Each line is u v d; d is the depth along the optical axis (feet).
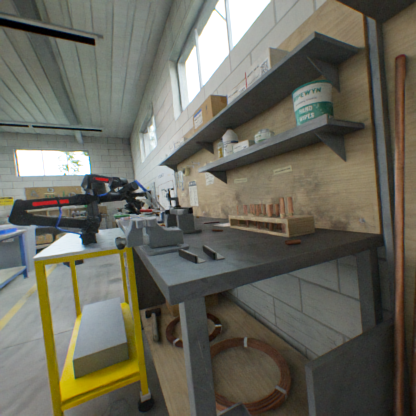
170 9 7.239
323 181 2.750
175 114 8.013
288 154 3.219
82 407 3.274
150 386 3.561
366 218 2.336
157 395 3.385
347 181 2.477
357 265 2.313
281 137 2.534
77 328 4.343
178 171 8.051
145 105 12.545
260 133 3.116
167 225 3.667
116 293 7.465
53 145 18.357
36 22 6.177
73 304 6.849
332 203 2.671
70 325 5.619
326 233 2.514
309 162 2.907
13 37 8.022
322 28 2.553
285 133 2.473
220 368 3.198
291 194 3.248
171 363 3.368
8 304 7.212
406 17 1.854
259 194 3.928
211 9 5.951
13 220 2.656
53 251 2.890
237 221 3.646
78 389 2.872
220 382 2.954
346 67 2.358
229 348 3.609
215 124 4.068
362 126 2.243
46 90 11.585
